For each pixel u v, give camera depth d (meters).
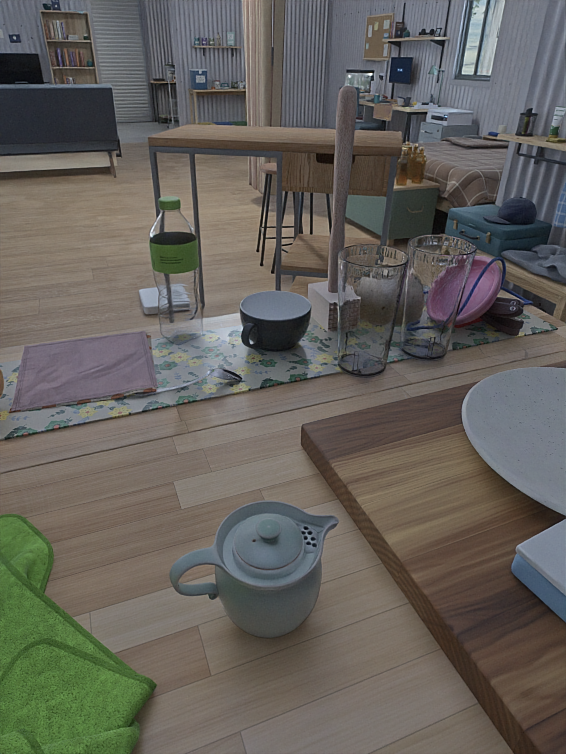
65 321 2.881
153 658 0.367
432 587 0.385
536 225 2.460
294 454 0.557
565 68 2.371
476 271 0.826
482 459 0.508
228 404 0.635
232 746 0.321
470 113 6.074
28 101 5.528
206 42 8.321
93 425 0.597
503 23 5.614
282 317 0.793
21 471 0.530
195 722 0.333
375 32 7.761
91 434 0.583
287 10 8.623
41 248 3.957
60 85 5.597
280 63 4.291
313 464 0.544
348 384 0.677
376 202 4.096
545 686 0.325
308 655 0.370
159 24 10.733
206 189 5.761
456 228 2.681
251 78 4.613
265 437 0.582
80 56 7.799
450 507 0.454
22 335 2.733
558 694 0.321
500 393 0.578
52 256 3.803
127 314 2.967
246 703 0.343
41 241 4.105
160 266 0.689
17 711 0.328
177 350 0.743
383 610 0.401
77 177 6.250
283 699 0.345
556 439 0.523
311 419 0.611
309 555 0.358
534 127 2.573
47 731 0.317
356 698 0.346
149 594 0.411
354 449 0.519
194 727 0.330
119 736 0.306
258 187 4.978
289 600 0.339
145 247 4.003
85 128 5.892
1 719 0.325
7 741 0.301
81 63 7.950
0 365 0.703
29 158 6.015
